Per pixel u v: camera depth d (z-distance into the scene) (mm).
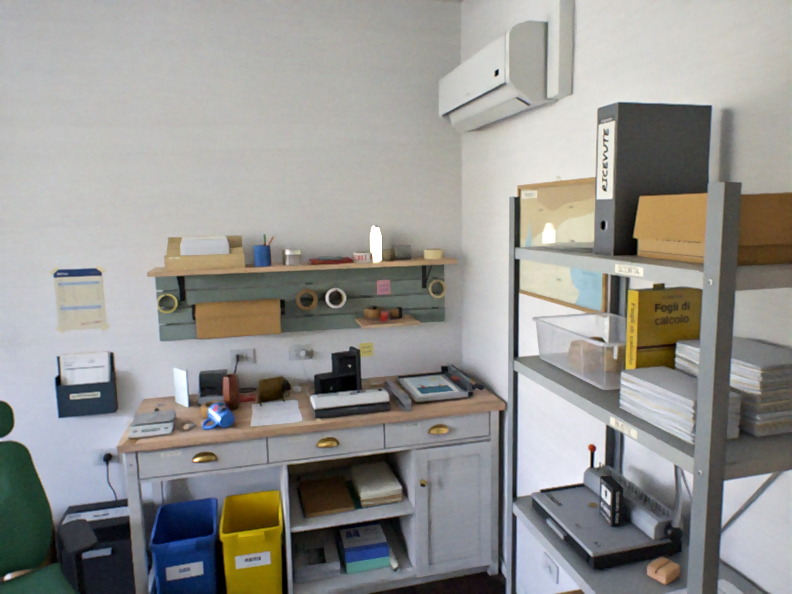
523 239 2460
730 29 1375
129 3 2637
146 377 2856
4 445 2234
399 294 3142
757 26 1303
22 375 2711
